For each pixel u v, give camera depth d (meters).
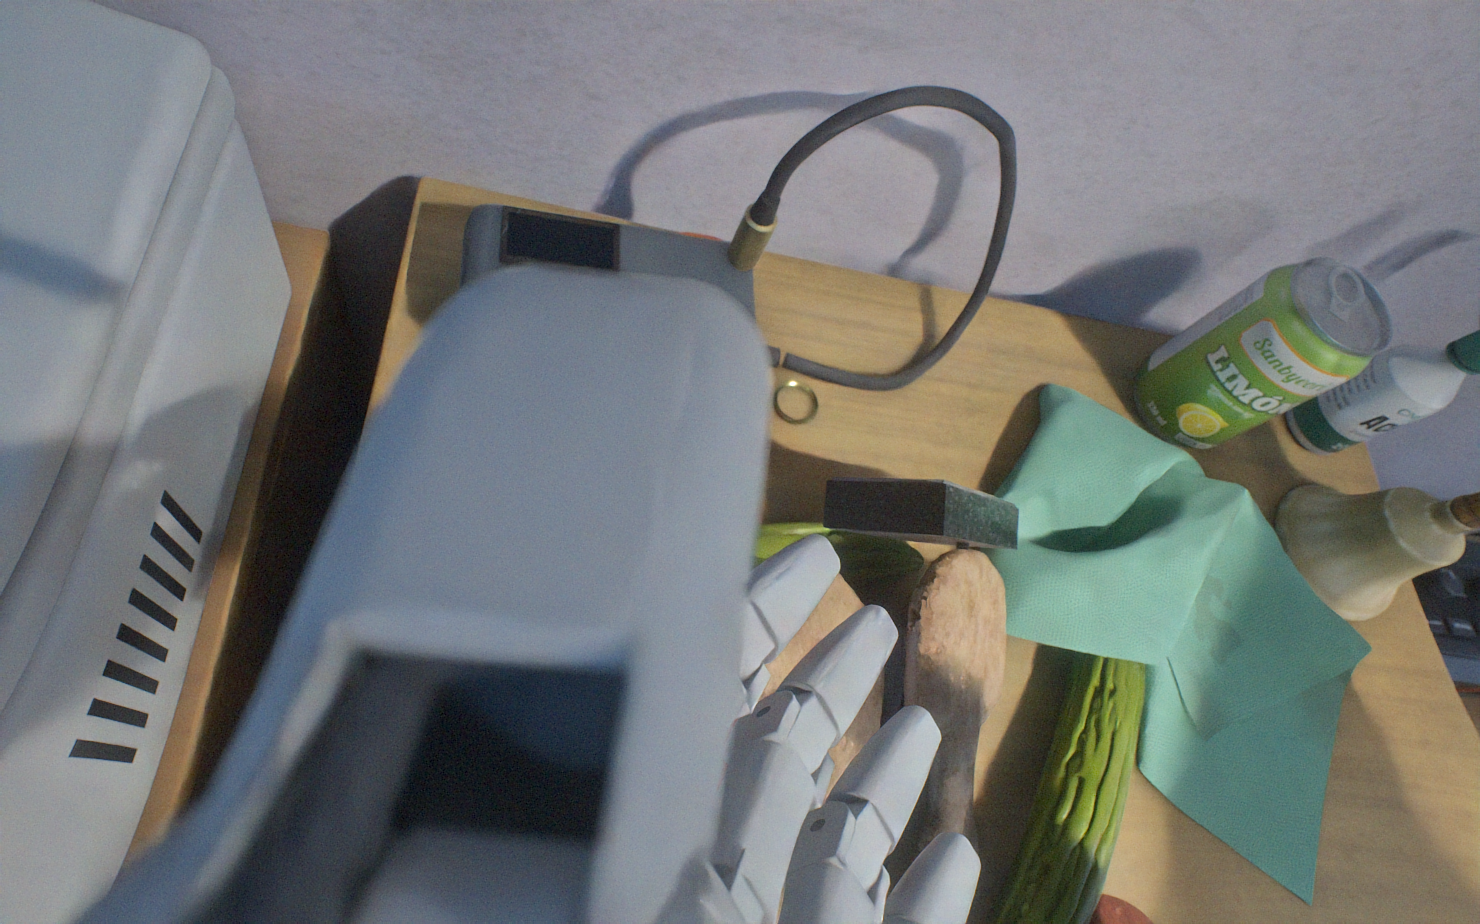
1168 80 0.373
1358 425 0.493
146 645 0.304
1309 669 0.446
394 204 0.461
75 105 0.263
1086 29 0.350
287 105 0.398
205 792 0.378
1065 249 0.482
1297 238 0.467
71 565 0.252
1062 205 0.449
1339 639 0.450
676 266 0.387
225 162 0.318
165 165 0.269
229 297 0.339
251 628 0.415
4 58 0.263
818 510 0.410
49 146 0.256
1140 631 0.397
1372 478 0.535
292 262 0.444
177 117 0.274
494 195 0.425
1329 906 0.409
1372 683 0.470
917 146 0.413
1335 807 0.431
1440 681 0.484
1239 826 0.410
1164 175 0.426
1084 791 0.355
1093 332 0.511
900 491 0.321
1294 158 0.413
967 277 0.508
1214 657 0.440
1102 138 0.405
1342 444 0.510
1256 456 0.512
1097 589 0.394
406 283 0.392
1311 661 0.447
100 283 0.245
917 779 0.156
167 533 0.309
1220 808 0.410
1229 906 0.393
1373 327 0.409
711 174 0.433
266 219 0.370
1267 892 0.402
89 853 0.295
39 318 0.236
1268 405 0.433
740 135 0.409
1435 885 0.430
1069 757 0.367
